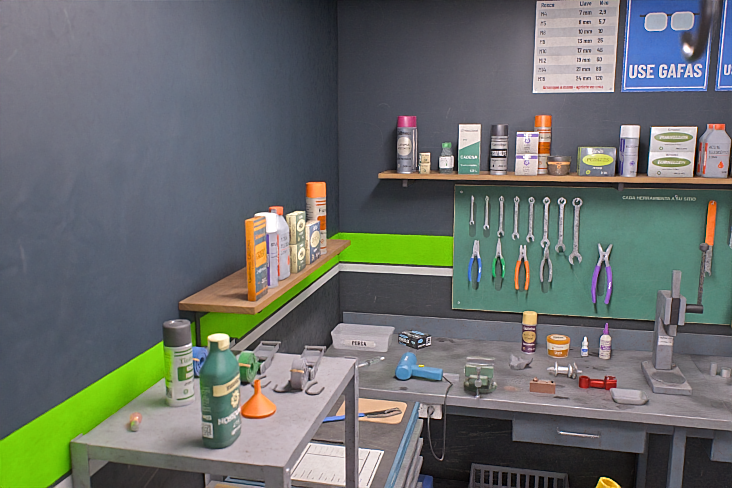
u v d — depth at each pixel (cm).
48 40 116.4
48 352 119.5
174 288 163.0
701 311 245.4
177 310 164.9
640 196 278.4
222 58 184.1
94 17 128.6
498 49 282.6
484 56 284.4
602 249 285.6
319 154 277.2
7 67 107.4
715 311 279.7
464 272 300.8
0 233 107.3
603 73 274.8
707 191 272.3
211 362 121.3
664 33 267.2
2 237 107.7
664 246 279.8
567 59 277.0
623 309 288.0
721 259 275.7
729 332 281.6
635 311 287.0
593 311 291.0
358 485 175.6
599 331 292.2
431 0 285.2
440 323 307.8
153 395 147.3
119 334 140.9
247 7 199.4
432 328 309.1
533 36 278.6
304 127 256.5
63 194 121.8
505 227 293.2
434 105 292.7
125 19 138.6
